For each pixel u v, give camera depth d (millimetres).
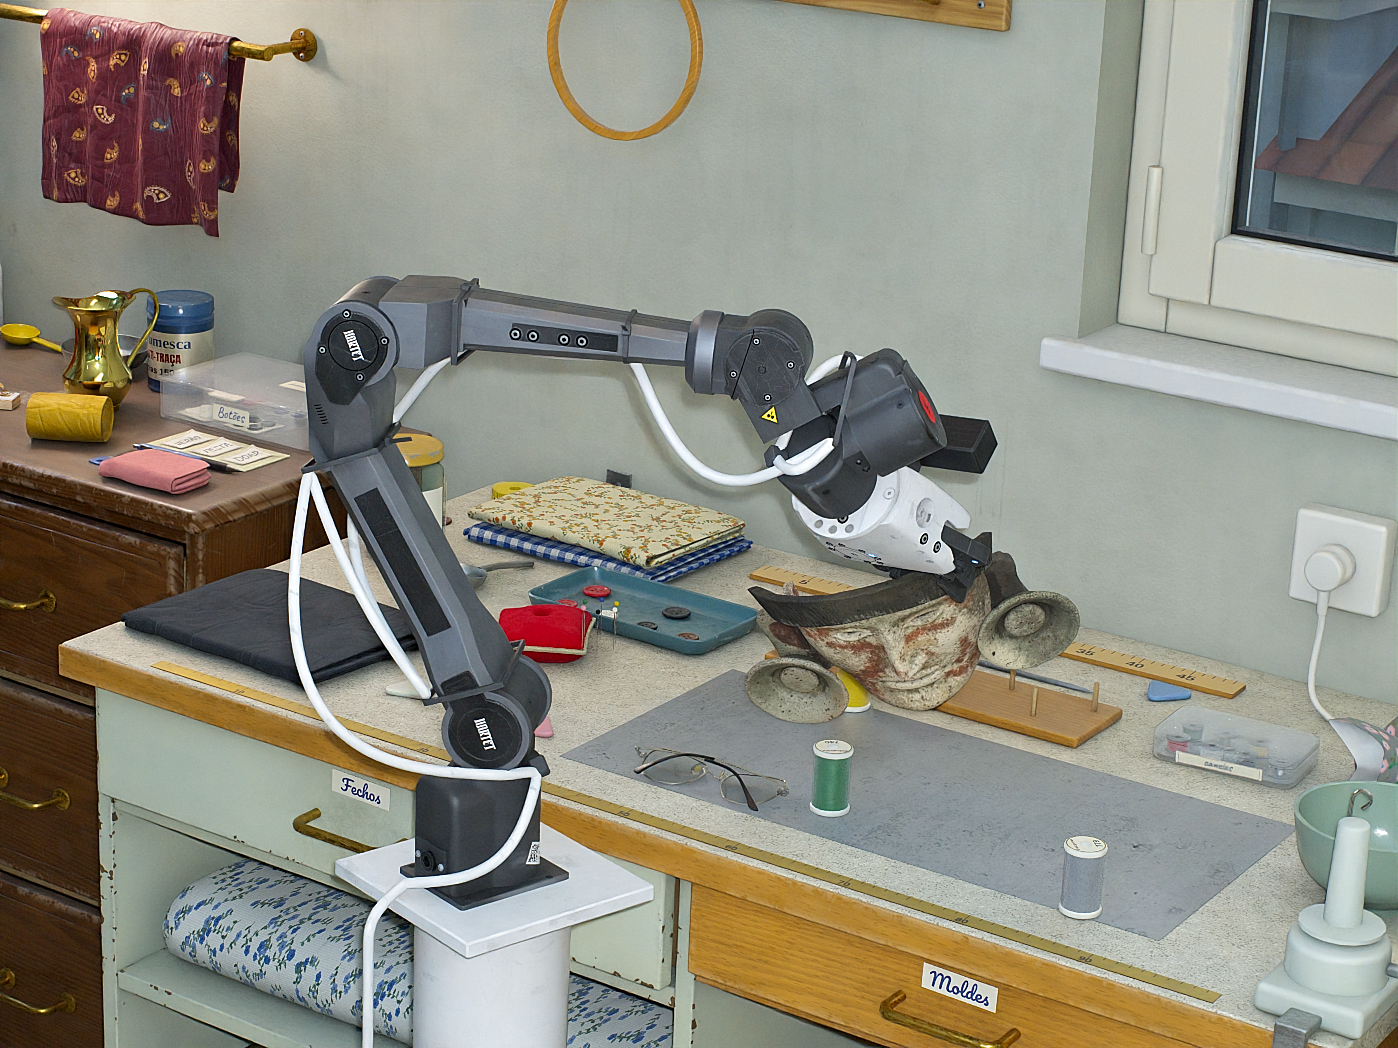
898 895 2169
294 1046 2592
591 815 2288
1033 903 2168
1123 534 2701
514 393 3065
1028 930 2124
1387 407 2508
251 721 2473
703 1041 2346
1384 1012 2011
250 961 2645
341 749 2422
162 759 2570
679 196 2889
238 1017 2627
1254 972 2074
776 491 2908
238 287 3249
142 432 3068
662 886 2285
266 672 2528
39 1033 3150
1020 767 2412
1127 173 2696
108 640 2600
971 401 2758
